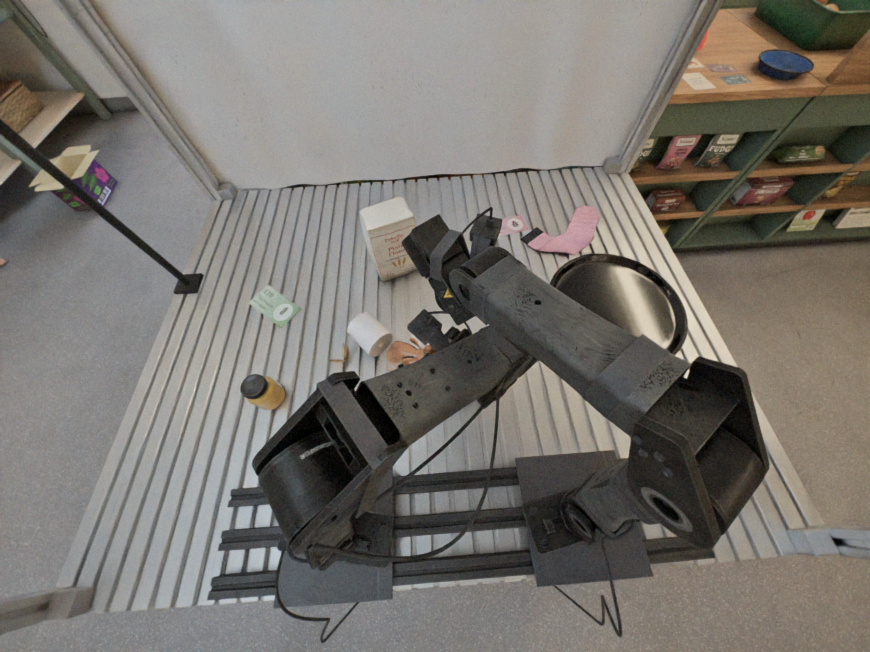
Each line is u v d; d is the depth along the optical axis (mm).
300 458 254
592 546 538
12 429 1436
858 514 1195
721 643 1033
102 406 1479
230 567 565
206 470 648
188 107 851
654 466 227
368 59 783
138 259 1925
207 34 723
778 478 611
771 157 1403
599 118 951
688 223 1620
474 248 512
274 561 568
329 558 427
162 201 2181
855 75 1027
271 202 1038
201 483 634
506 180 1080
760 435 231
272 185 1061
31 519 1258
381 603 1107
